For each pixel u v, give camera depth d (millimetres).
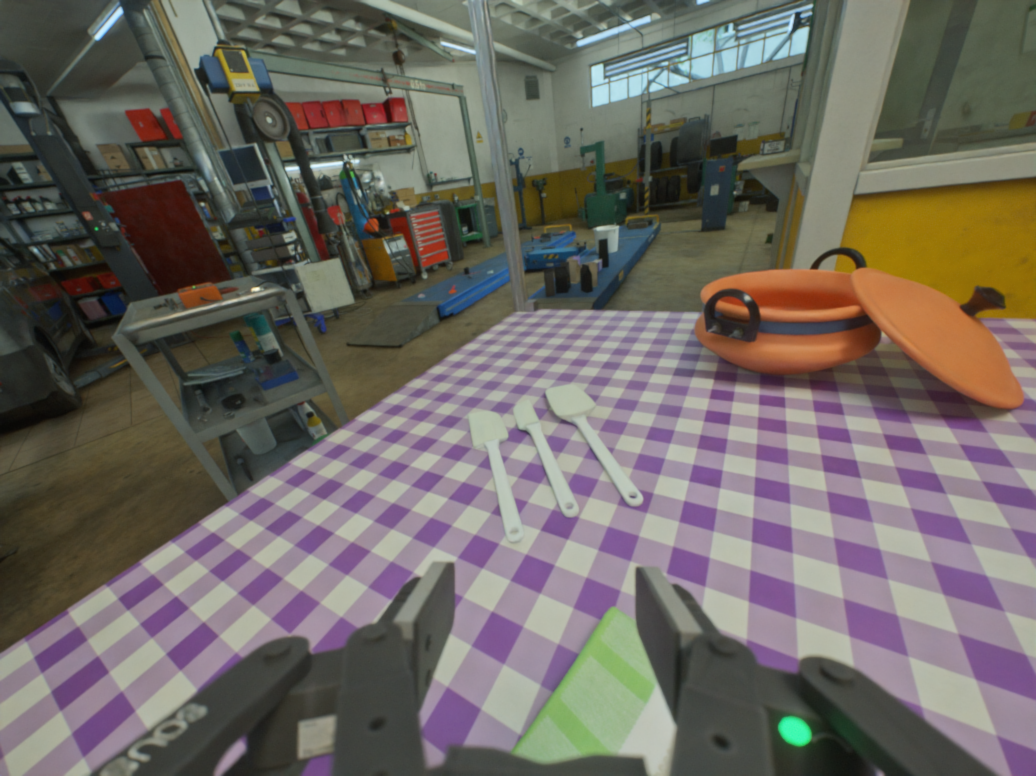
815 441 430
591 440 477
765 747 52
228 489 1264
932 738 59
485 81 790
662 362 651
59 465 2313
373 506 443
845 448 414
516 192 10091
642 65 7065
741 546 330
